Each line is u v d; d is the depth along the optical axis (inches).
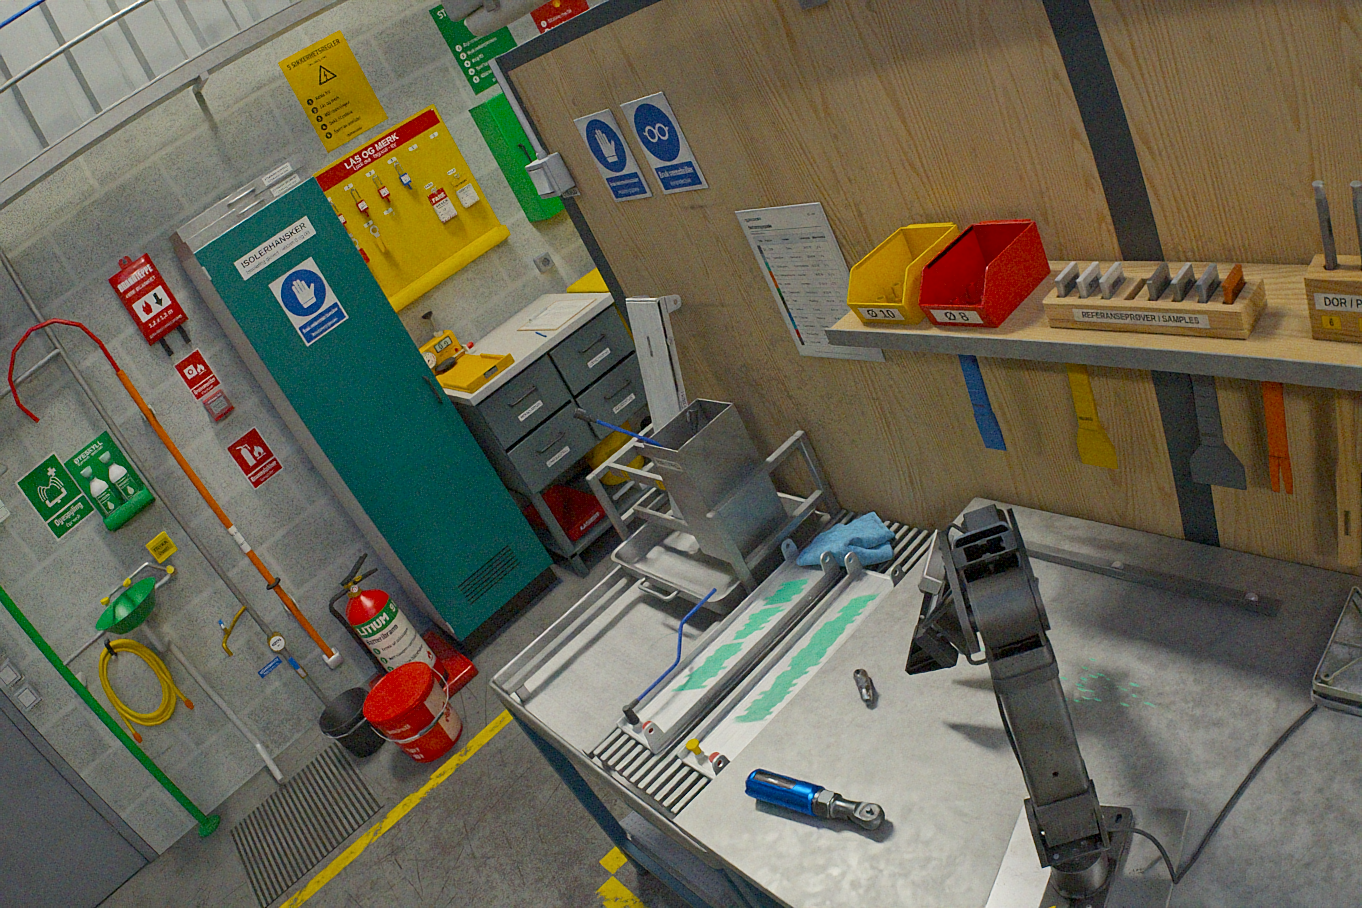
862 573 69.00
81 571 126.15
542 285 165.03
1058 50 39.62
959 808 44.27
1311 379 31.15
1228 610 45.56
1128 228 42.77
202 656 138.26
